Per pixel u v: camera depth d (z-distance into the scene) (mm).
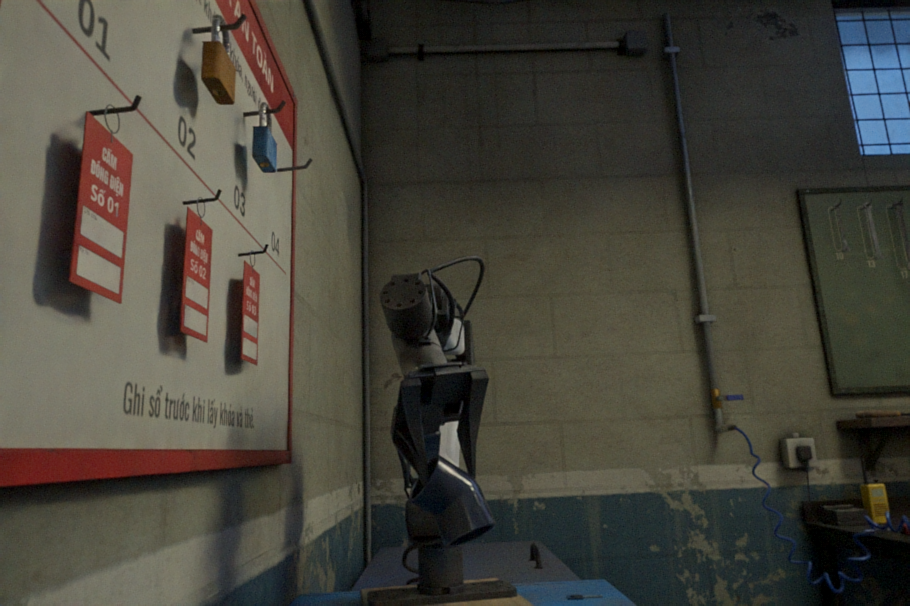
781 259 2089
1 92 345
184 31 605
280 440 902
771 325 2038
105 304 445
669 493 1916
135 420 482
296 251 1112
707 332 1994
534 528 1887
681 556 1876
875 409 1983
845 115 2211
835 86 2236
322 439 1284
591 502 1907
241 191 764
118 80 475
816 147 2182
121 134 476
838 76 2245
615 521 1895
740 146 2178
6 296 343
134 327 485
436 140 2165
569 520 1894
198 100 635
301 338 1126
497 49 2224
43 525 390
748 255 2090
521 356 2002
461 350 1053
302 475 1095
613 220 2110
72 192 409
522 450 1937
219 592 683
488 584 902
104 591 456
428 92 2205
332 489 1376
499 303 2040
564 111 2197
